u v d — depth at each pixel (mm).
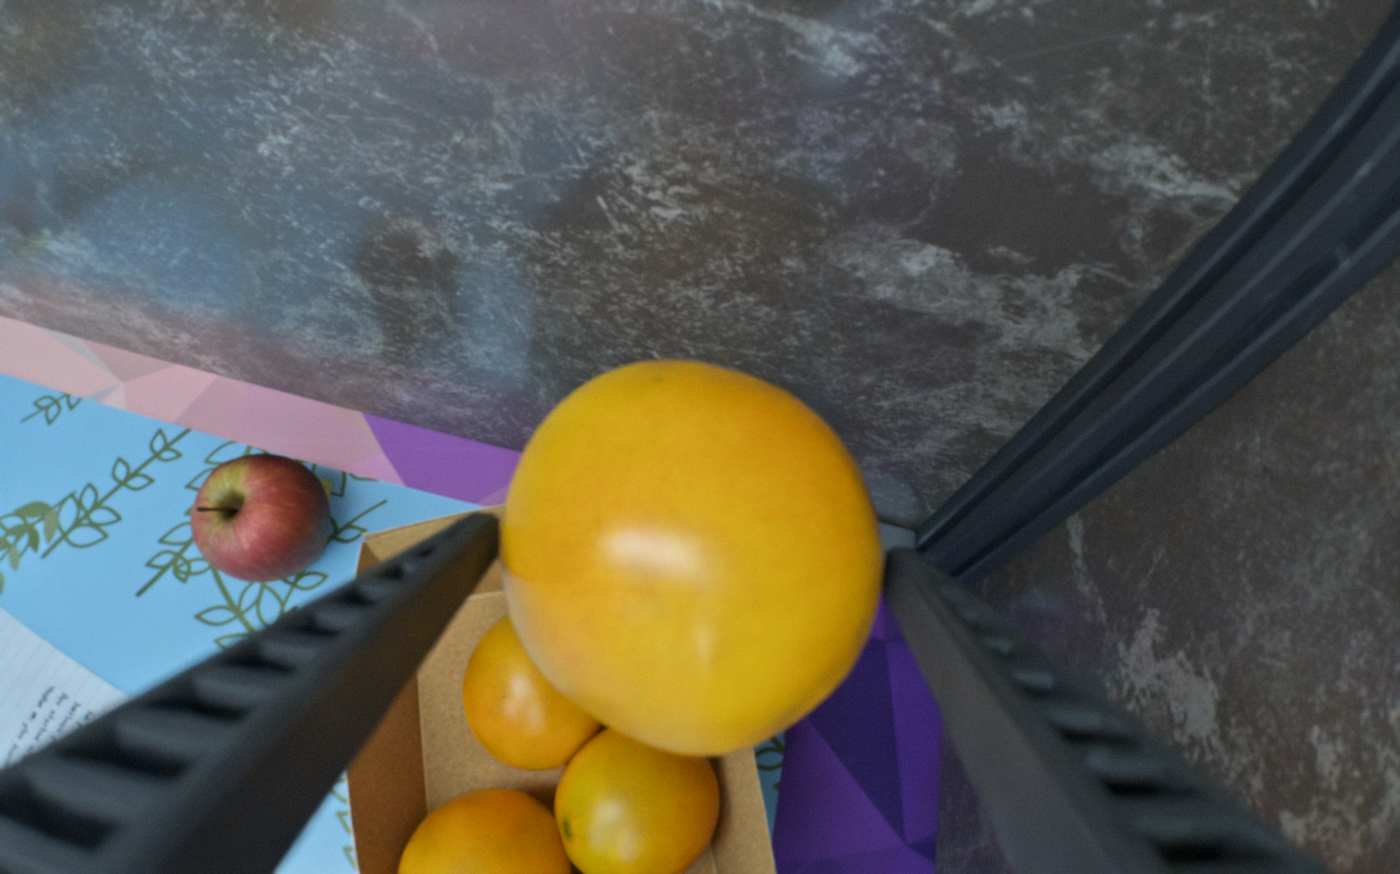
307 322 330
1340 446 167
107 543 333
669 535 93
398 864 261
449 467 387
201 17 199
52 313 372
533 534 103
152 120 238
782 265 245
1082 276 223
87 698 294
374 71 209
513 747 275
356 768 256
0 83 228
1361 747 138
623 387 110
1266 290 176
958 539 327
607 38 188
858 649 109
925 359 271
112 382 379
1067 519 293
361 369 357
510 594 110
